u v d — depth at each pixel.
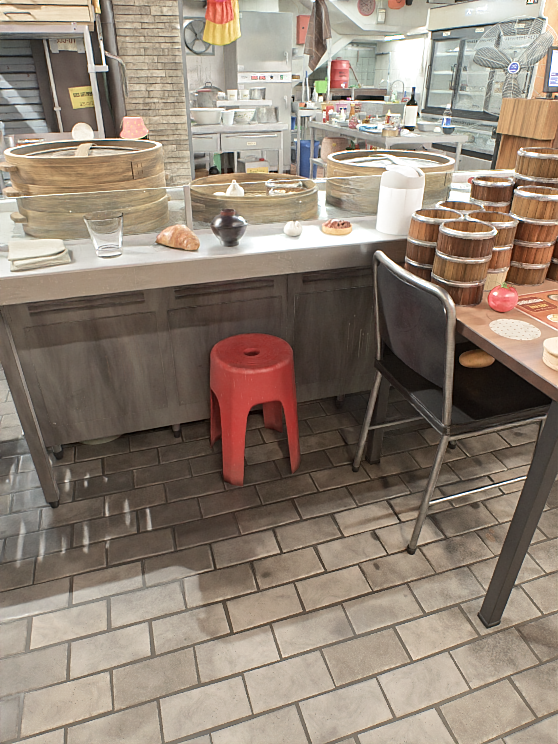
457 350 1.669
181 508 1.703
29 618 1.353
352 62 8.524
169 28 2.696
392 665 1.246
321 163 5.365
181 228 1.352
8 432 2.058
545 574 1.476
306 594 1.420
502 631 1.323
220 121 4.514
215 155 6.523
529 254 1.300
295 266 1.393
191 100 6.156
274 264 1.371
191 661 1.255
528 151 1.633
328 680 1.215
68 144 1.656
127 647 1.284
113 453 1.947
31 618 1.354
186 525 1.637
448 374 1.226
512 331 1.106
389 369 1.561
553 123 4.020
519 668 1.236
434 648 1.283
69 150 1.480
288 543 1.574
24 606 1.381
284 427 2.094
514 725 1.124
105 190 1.377
